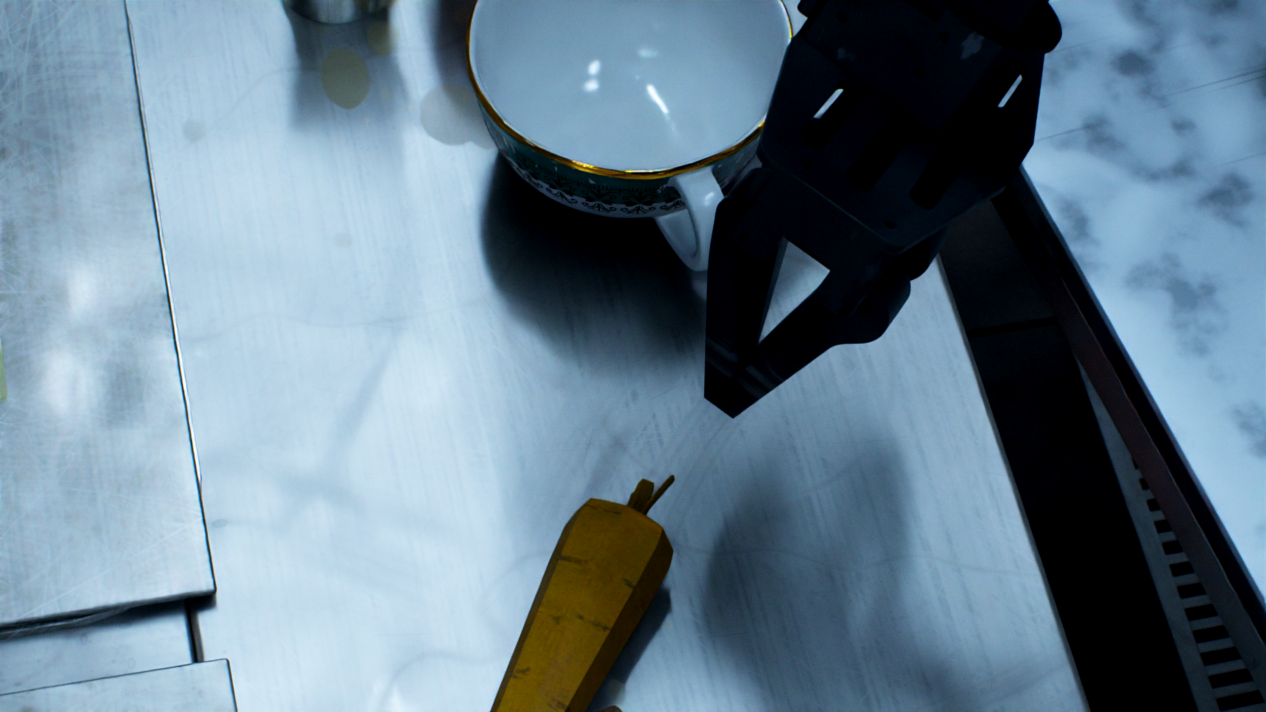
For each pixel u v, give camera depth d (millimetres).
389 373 900
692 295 925
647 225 938
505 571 865
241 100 953
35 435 869
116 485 862
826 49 744
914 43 736
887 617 867
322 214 930
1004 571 879
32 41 951
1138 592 1809
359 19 974
